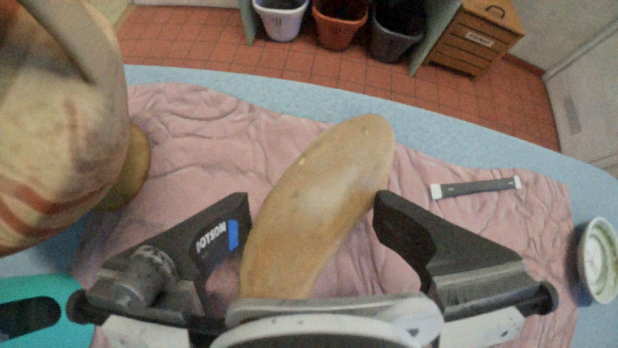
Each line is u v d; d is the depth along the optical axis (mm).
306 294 126
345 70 1267
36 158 58
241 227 127
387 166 147
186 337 54
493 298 59
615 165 867
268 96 198
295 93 201
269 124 190
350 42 1332
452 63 1246
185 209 167
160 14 1321
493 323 54
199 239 97
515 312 56
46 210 64
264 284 117
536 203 191
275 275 117
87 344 122
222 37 1280
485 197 188
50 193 64
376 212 139
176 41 1256
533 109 1352
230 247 121
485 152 201
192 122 186
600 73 968
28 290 94
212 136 184
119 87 93
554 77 1348
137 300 51
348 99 203
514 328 54
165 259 64
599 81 979
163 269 62
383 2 1247
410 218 109
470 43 1068
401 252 117
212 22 1313
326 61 1275
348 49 1314
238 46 1266
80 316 57
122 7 1337
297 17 1101
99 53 70
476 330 53
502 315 56
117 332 51
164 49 1235
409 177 187
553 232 184
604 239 175
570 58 1183
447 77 1329
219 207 121
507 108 1320
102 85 78
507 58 1433
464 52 1139
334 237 123
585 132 1084
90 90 73
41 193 61
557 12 963
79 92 69
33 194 59
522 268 66
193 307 65
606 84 932
